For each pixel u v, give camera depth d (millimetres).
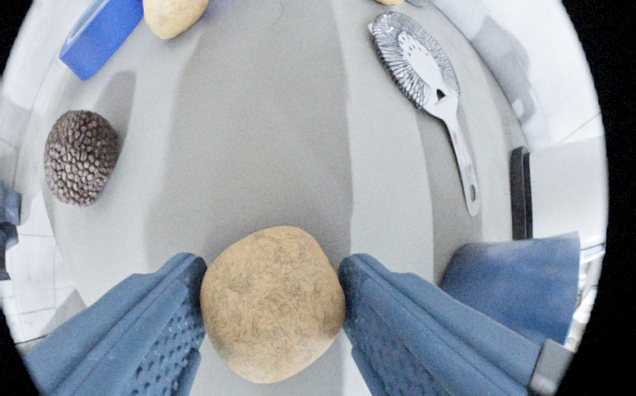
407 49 100
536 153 80
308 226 83
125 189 73
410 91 95
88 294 57
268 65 92
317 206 84
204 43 91
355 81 97
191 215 77
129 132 77
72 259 57
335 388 72
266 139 86
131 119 79
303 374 72
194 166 80
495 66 139
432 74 101
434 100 98
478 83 130
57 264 195
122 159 75
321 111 91
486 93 131
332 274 56
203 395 62
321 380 72
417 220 90
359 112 94
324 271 52
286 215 82
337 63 98
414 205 91
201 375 65
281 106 89
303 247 53
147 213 74
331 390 71
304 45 97
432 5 148
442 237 91
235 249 52
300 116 90
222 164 82
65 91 68
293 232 58
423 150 97
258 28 96
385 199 89
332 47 100
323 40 100
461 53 134
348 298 59
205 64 88
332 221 84
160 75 84
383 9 118
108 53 77
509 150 126
